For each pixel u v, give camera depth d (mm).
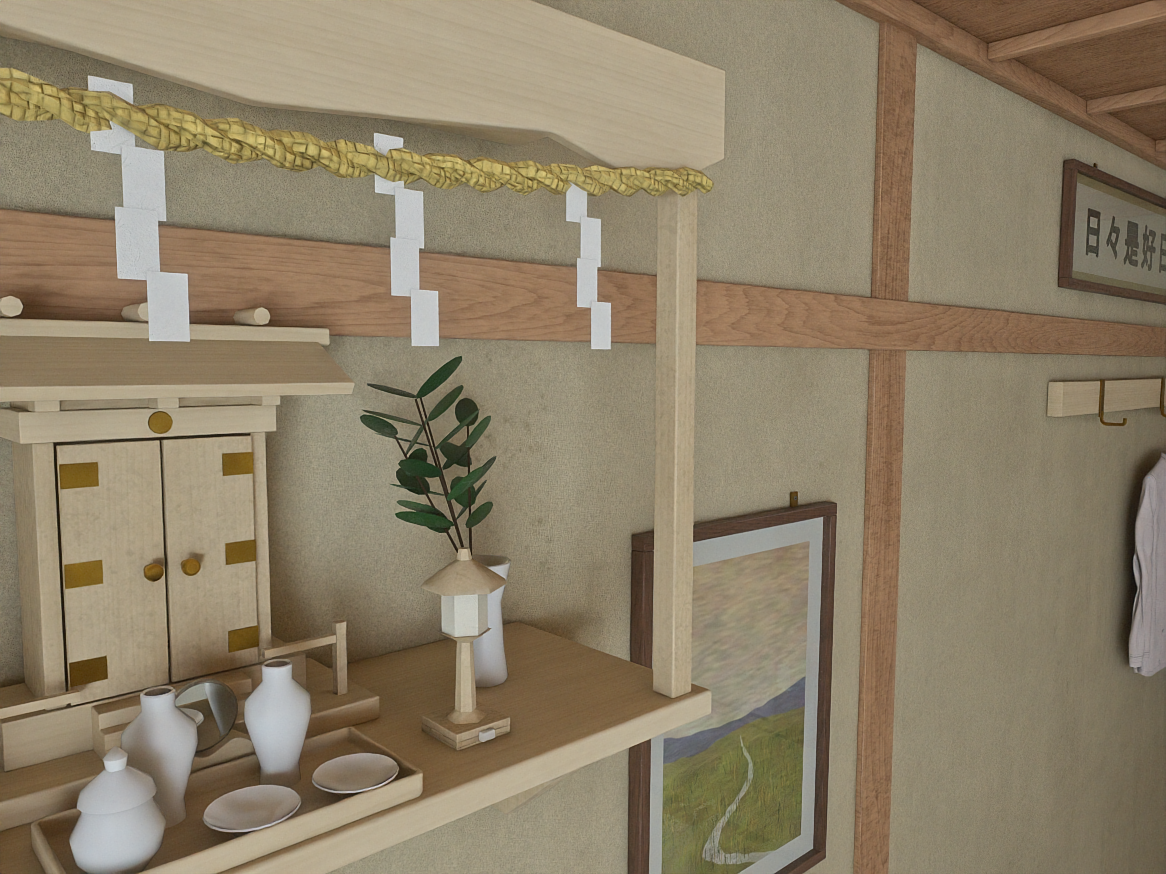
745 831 1238
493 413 906
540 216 931
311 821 509
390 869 858
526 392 934
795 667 1296
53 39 391
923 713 1612
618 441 1032
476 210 875
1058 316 1926
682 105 667
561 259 954
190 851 490
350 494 803
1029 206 1782
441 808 564
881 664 1469
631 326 1008
